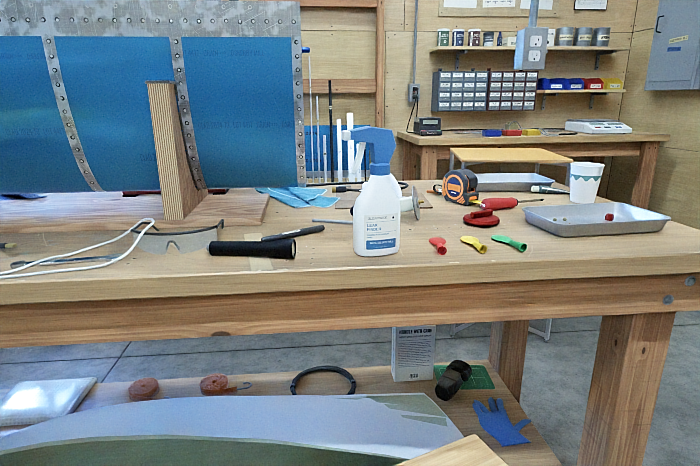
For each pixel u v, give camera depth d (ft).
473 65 9.722
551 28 9.657
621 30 9.809
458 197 3.647
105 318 2.367
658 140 8.524
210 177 3.335
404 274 2.352
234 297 2.403
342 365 6.351
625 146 8.734
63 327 2.359
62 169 3.164
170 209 3.005
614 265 2.456
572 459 4.675
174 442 3.931
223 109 3.027
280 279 2.294
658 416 5.292
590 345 6.811
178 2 2.773
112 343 6.972
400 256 2.470
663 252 2.501
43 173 3.175
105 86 2.894
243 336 7.147
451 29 9.470
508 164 10.429
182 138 3.078
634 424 3.079
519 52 4.229
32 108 2.910
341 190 4.140
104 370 6.277
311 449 3.858
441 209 3.499
